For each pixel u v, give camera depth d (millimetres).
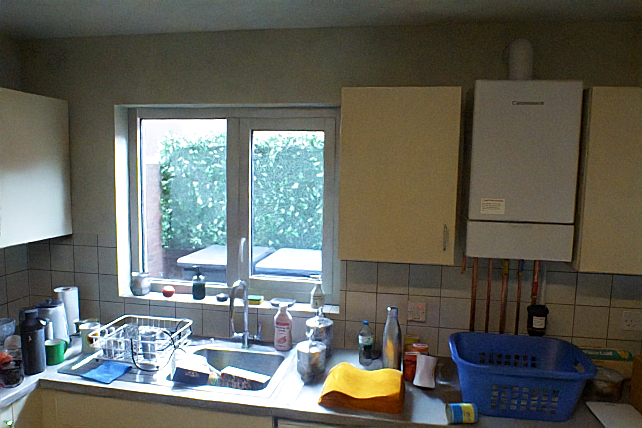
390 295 2217
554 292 2086
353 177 1870
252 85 2234
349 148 1862
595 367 1599
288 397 1780
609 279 2040
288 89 2206
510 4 1787
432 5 1825
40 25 2166
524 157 1771
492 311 2142
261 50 2210
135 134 2494
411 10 1890
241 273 2470
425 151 1812
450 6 1830
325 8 1890
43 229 2234
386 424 1636
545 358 1869
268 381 1894
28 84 2444
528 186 1779
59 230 2341
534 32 1995
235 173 2417
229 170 2421
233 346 2264
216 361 2239
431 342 2205
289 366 2057
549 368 1857
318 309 2152
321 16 1993
